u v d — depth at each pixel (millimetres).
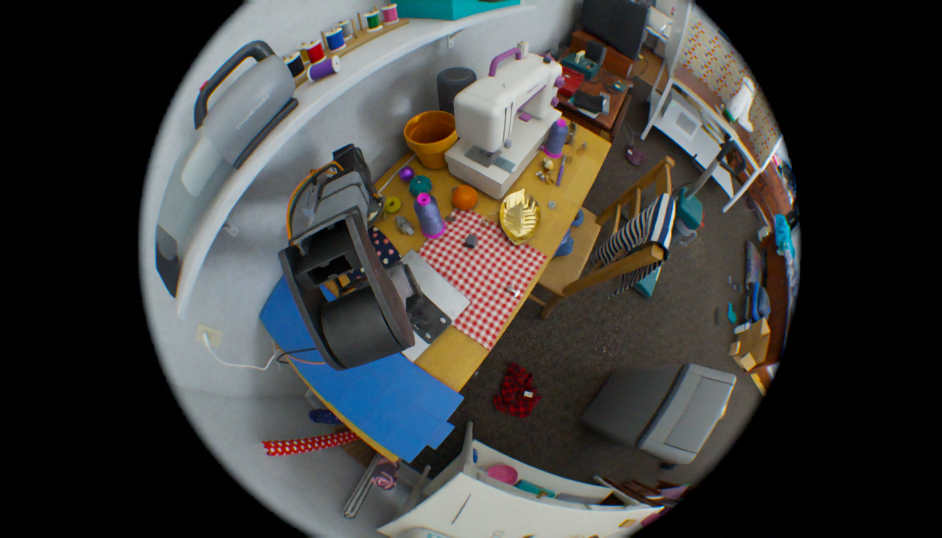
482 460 779
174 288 139
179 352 208
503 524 330
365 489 502
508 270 618
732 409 743
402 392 491
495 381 1186
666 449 382
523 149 654
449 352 548
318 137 486
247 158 219
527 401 1109
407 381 501
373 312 193
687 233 880
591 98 937
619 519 244
